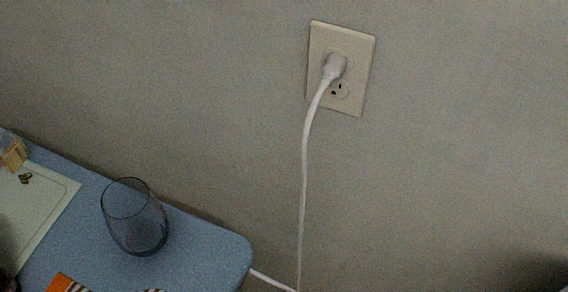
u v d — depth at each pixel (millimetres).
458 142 463
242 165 681
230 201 790
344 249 747
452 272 662
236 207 798
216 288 547
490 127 429
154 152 775
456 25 365
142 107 680
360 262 760
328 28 421
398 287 774
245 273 572
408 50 406
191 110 629
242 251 583
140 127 730
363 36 412
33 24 637
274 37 464
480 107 417
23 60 739
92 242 585
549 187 450
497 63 373
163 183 857
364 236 688
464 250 605
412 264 693
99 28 575
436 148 484
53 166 672
